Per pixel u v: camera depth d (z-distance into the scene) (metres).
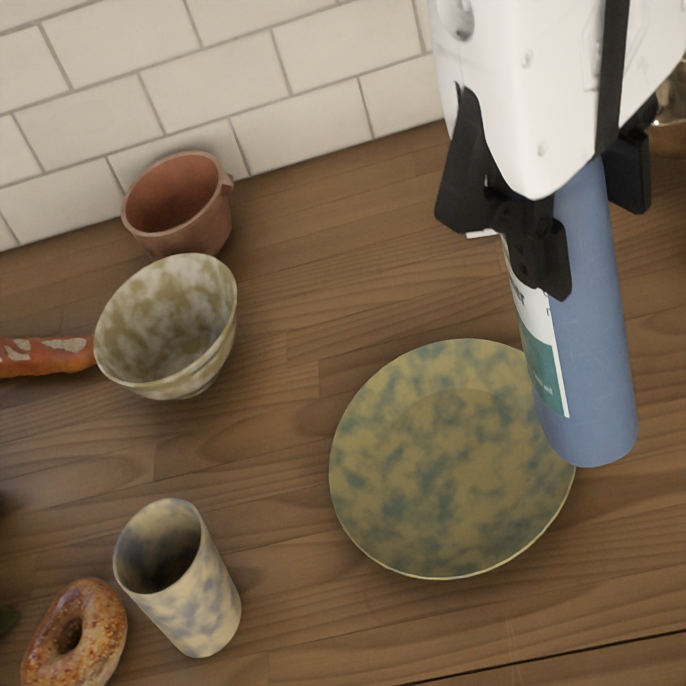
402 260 0.948
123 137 1.057
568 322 0.444
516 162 0.344
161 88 1.018
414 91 1.035
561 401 0.472
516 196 0.389
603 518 0.719
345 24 0.980
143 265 1.063
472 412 0.805
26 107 1.028
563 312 0.442
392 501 0.775
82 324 1.033
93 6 0.955
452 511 0.753
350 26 0.981
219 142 1.066
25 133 1.048
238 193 1.091
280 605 0.755
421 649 0.699
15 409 0.982
